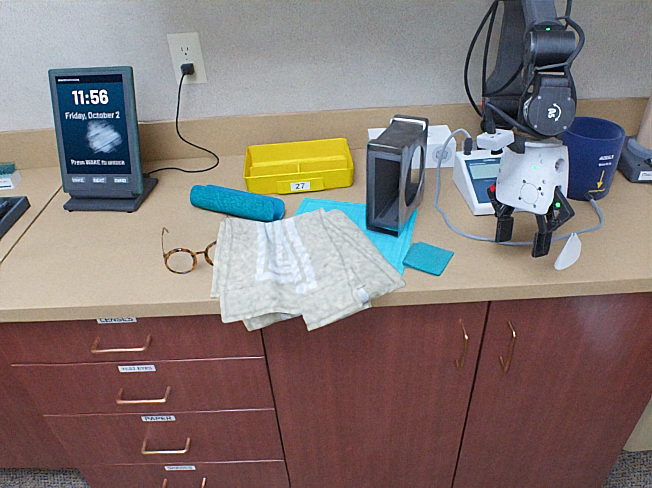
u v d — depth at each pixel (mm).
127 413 1029
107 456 1123
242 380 968
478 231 936
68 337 892
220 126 1202
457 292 816
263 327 883
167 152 1239
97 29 1081
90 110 1018
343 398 1006
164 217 1031
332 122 1201
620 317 887
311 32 1097
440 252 884
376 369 955
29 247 967
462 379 978
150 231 991
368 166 873
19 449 1335
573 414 1058
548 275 825
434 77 1161
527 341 918
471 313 872
